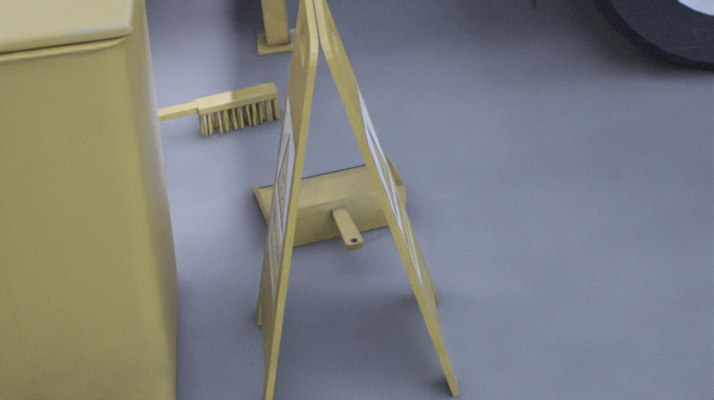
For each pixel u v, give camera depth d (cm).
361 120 201.7
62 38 178.0
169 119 284.4
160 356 210.2
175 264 241.8
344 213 251.3
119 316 204.3
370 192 252.7
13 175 189.2
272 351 211.6
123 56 182.9
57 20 180.5
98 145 187.9
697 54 287.8
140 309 204.0
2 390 210.3
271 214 225.7
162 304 208.4
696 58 288.2
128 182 192.0
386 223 256.9
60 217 193.7
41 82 181.7
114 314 204.0
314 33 192.4
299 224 252.2
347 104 193.8
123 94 185.0
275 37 315.8
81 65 180.9
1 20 182.1
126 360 209.1
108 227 195.4
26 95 182.6
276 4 311.7
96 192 192.0
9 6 185.4
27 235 194.9
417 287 208.5
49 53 178.2
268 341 217.1
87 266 198.8
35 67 180.4
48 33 177.9
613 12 281.8
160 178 224.8
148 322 205.7
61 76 181.5
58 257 197.5
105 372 210.0
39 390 210.9
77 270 199.0
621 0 279.9
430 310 214.4
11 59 178.1
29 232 194.7
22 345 205.7
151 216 202.6
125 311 203.9
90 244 196.7
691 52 287.4
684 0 285.3
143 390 212.7
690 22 284.1
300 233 253.2
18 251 196.3
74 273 199.3
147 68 216.3
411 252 213.6
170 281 227.5
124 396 213.0
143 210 196.2
